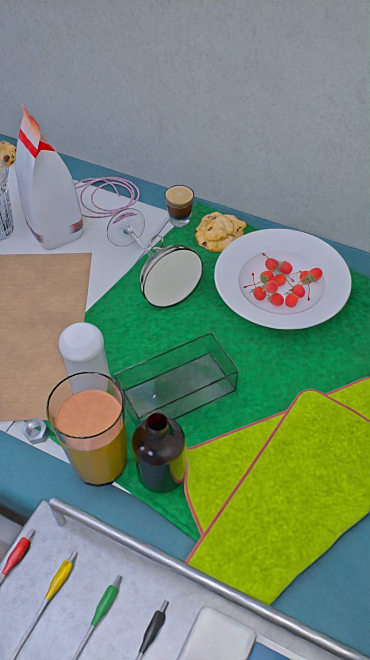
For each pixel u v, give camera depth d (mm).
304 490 780
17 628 506
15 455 822
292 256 1009
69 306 978
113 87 1143
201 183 1214
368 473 794
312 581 720
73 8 1059
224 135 1106
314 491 781
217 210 1113
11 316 967
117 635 503
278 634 502
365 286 998
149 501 777
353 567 730
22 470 809
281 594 712
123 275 1016
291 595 711
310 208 1135
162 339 934
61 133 1294
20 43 1169
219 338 935
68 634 503
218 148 1133
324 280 969
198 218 1100
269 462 803
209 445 822
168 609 515
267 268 998
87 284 1007
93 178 1173
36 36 1140
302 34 910
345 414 847
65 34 1106
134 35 1042
